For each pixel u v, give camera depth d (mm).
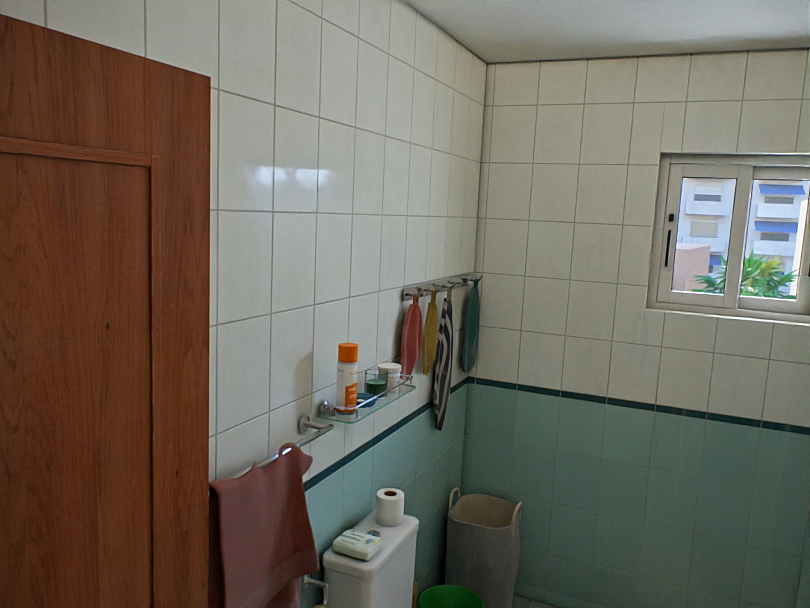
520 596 3222
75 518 940
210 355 1467
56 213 864
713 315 2766
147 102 984
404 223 2348
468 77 2800
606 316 2914
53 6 1044
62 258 879
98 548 983
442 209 2674
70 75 863
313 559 1646
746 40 2453
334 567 1959
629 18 2251
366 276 2120
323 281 1879
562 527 3099
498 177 3042
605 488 2997
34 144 822
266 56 1544
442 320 2709
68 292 893
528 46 2683
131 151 966
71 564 941
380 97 2086
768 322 2660
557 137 2916
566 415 3034
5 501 839
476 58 2867
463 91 2761
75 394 919
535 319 3044
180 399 1111
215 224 1439
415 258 2470
